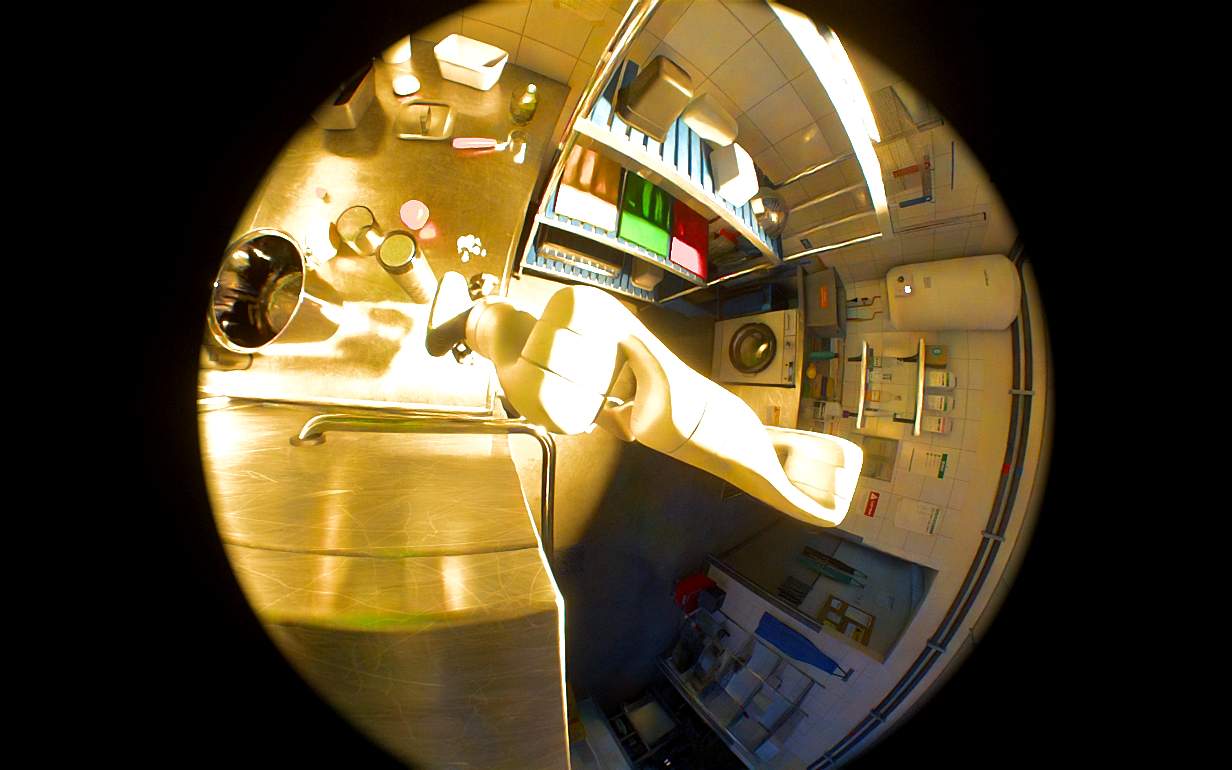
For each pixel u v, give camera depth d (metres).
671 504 2.135
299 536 0.065
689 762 2.034
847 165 0.568
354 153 0.240
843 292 1.414
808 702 1.070
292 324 0.180
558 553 1.583
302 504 0.087
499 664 0.077
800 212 0.948
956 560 0.655
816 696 1.045
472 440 0.347
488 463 0.262
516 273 1.278
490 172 0.433
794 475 0.235
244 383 0.194
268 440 0.135
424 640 0.060
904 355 1.124
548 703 0.093
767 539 3.093
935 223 0.321
